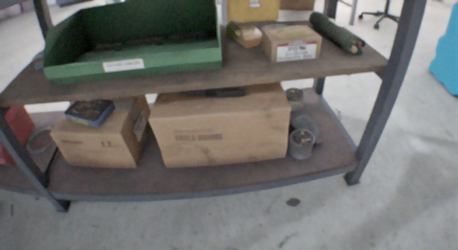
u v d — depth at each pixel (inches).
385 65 21.28
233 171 26.02
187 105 23.85
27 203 22.84
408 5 17.04
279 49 20.72
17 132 25.26
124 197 23.33
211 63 19.71
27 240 17.89
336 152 28.07
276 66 20.88
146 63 18.37
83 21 24.03
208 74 19.76
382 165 31.75
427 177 28.71
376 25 81.85
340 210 26.28
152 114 22.46
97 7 23.61
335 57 22.46
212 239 23.52
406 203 25.75
